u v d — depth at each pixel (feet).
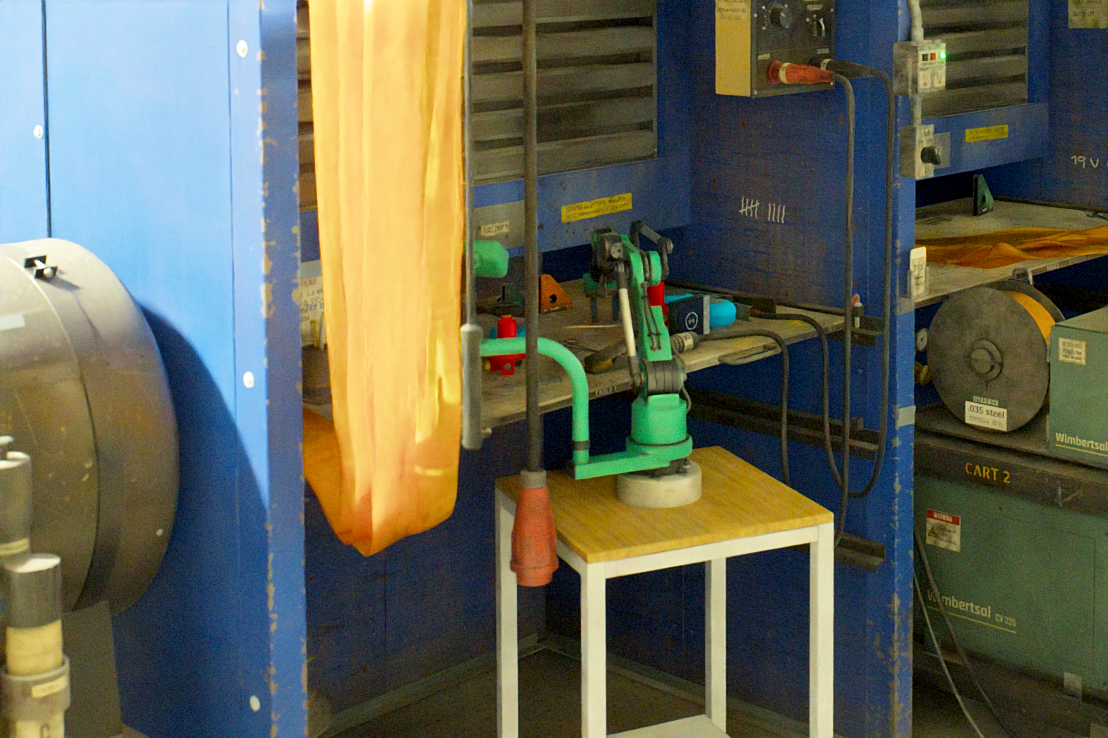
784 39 11.746
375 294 10.441
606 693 13.439
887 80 11.600
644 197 12.780
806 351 12.553
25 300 8.262
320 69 10.737
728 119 12.899
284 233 8.374
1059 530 12.143
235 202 8.419
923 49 11.794
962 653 12.384
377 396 10.263
